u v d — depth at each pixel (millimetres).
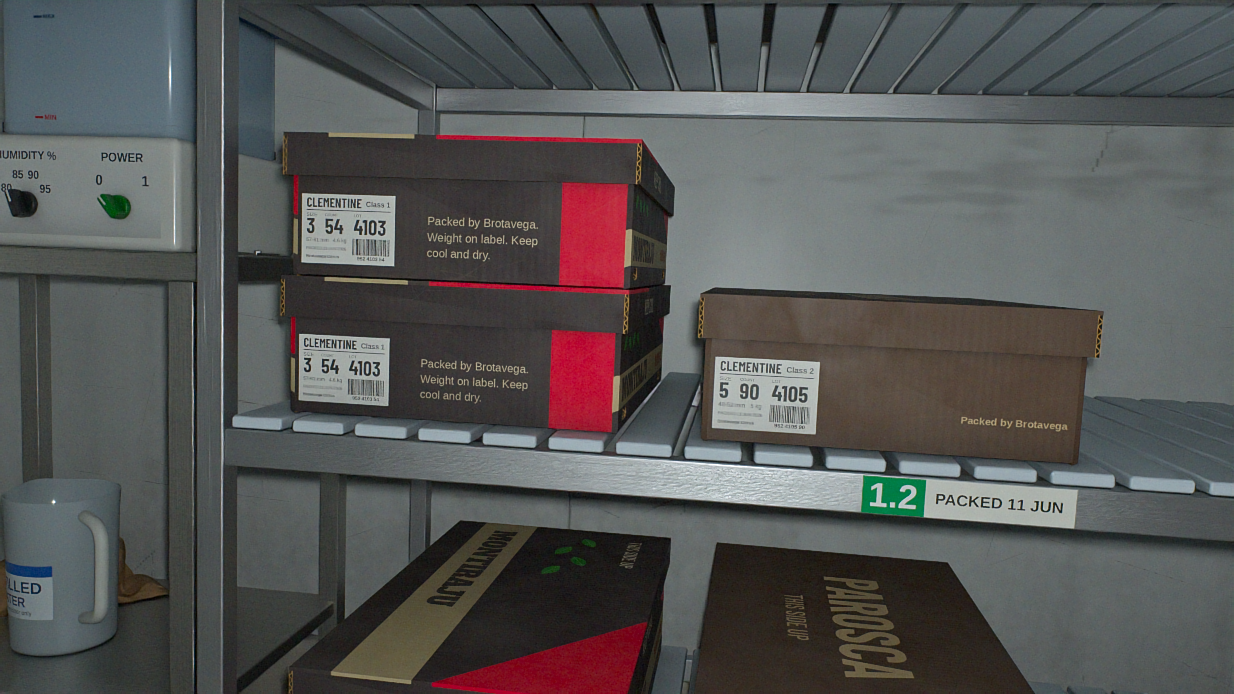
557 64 1114
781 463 732
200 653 818
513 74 1183
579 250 767
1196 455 794
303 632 1290
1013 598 1334
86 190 1046
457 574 1109
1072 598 1321
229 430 798
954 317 723
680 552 1400
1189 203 1255
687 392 1076
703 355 1369
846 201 1321
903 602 1075
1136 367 1282
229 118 781
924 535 1344
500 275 778
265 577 1505
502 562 1160
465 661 867
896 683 857
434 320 790
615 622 978
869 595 1094
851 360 743
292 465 792
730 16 877
